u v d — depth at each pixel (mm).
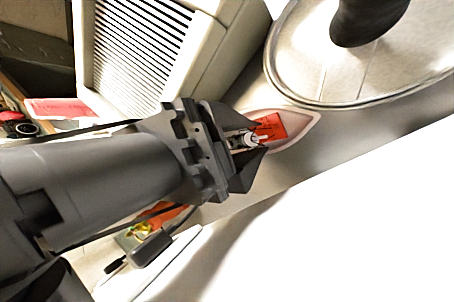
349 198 53
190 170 81
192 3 94
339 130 147
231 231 103
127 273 248
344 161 154
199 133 76
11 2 1343
